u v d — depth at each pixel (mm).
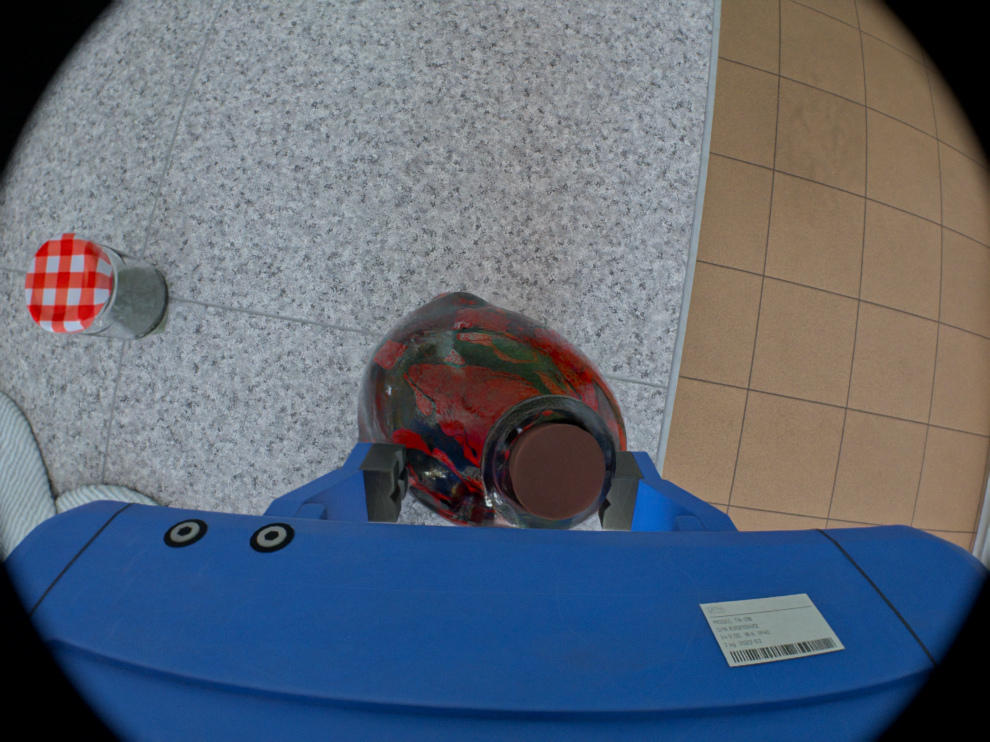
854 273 1167
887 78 1198
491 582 77
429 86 244
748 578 78
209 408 233
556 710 57
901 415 1159
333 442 235
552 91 246
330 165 240
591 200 245
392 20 244
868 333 1163
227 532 85
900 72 1202
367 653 64
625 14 250
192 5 240
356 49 243
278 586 74
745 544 86
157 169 236
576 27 248
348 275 238
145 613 66
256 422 234
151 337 233
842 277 1165
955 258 1185
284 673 60
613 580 78
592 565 81
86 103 236
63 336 231
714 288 1149
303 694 57
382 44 244
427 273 240
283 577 76
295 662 61
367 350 237
